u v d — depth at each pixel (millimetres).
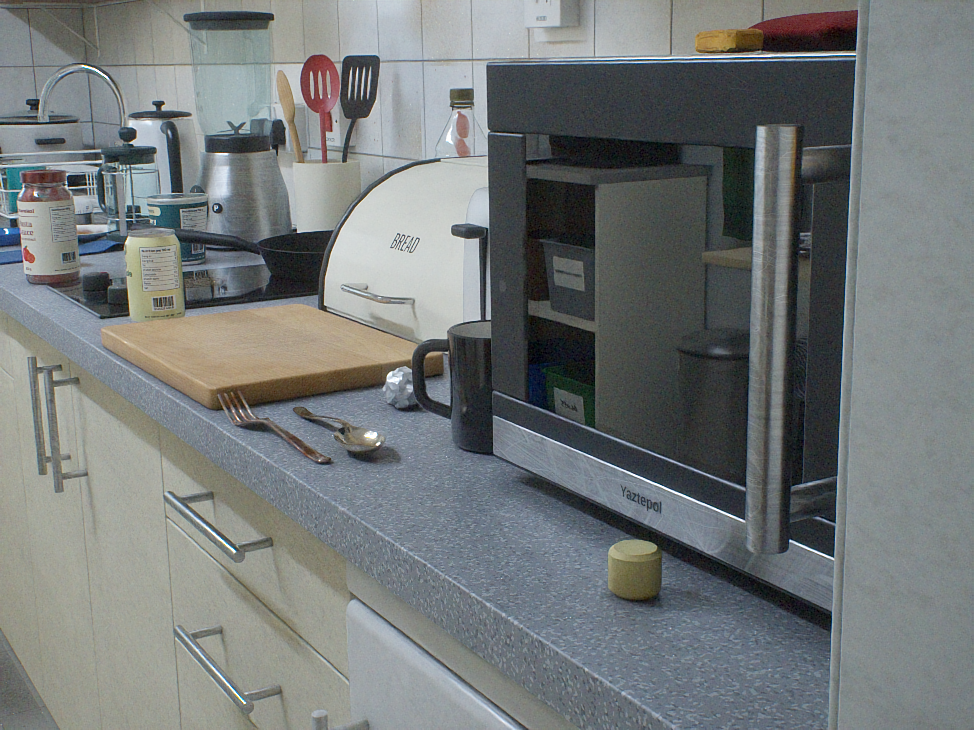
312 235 2097
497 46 1867
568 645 723
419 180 1644
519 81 909
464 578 819
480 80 1919
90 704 1982
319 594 1122
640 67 793
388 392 1214
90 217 2566
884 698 414
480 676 852
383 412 1209
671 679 682
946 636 389
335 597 1092
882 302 393
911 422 390
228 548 1182
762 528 662
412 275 1497
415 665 929
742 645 720
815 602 721
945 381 377
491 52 1883
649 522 843
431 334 1450
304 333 1457
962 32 357
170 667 1566
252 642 1292
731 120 730
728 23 1454
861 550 414
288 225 2310
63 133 3467
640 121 800
